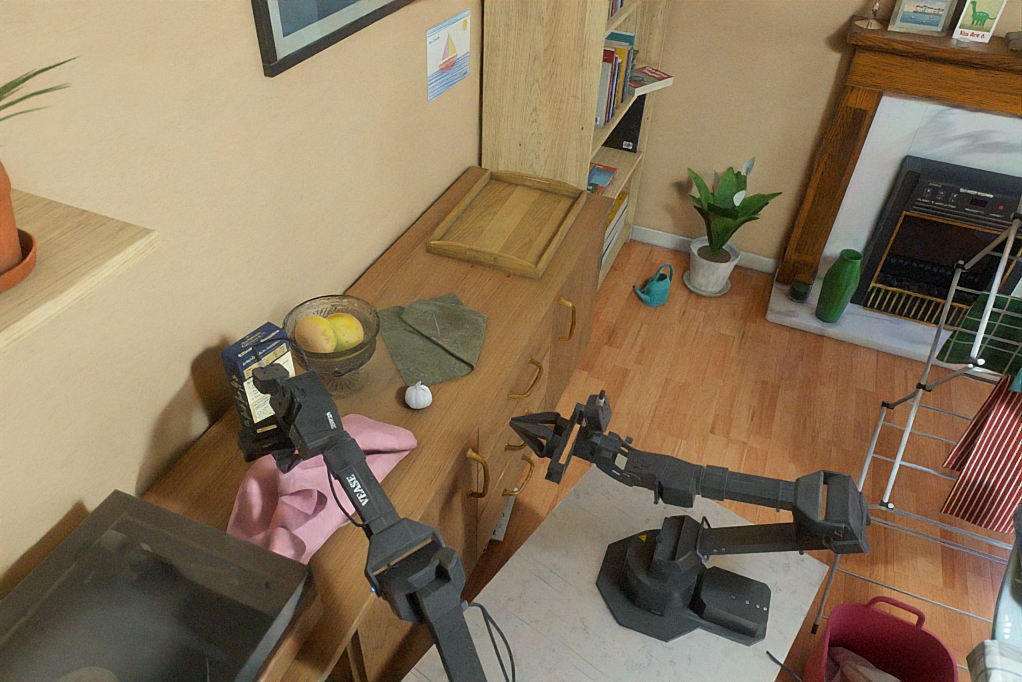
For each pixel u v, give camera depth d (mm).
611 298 2941
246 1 1164
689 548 1183
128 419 1177
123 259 773
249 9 1175
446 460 1317
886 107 2559
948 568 2045
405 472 1292
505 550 2029
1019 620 939
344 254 1669
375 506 945
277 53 1249
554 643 1226
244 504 1176
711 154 2924
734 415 2467
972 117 2476
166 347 1213
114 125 998
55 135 921
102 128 982
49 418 1032
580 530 1400
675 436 2383
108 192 1019
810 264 2914
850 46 2508
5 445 978
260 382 1087
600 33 1883
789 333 2818
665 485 1090
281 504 1140
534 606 1276
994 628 938
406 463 1308
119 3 954
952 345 1614
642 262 3149
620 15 2031
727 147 2882
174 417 1280
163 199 1117
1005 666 886
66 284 725
